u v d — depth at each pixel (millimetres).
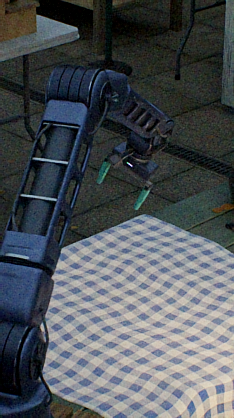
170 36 7401
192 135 5997
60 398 2677
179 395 2672
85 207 5257
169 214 3503
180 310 3019
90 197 5347
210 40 7340
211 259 3260
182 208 3540
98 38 7030
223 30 7527
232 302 3057
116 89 2536
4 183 5469
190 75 6779
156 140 2905
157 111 2801
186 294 3091
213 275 3181
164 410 2625
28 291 2247
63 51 7125
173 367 2790
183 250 3305
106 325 2952
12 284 2258
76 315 2992
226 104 6240
